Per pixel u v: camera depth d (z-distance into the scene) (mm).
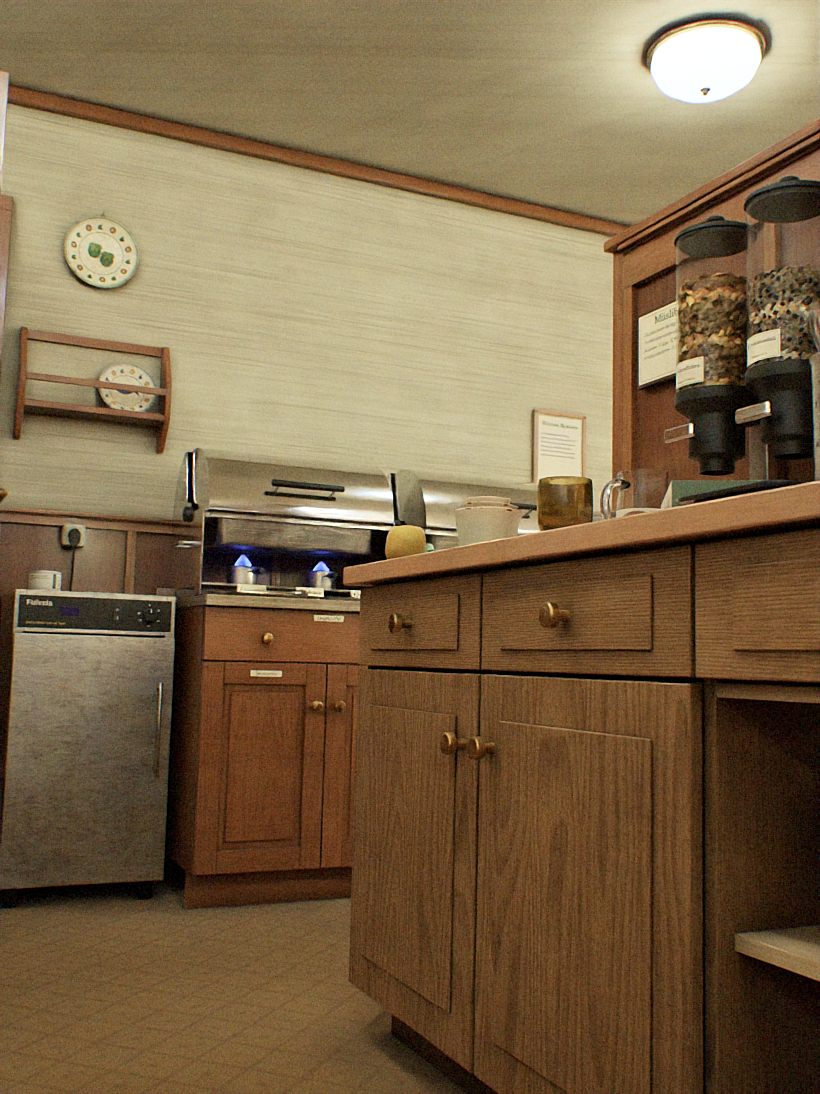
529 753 1479
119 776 3006
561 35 3162
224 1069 1808
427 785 1755
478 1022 1563
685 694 1200
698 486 1413
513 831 1503
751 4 2990
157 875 3025
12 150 3532
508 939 1495
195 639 3044
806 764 1234
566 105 3558
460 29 3145
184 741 3079
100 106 3632
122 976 2314
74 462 3527
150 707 3058
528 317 4308
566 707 1413
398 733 1870
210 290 3771
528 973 1443
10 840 2875
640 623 1275
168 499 3645
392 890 1848
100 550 3531
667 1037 1187
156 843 3032
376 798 1936
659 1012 1202
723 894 1170
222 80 3458
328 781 3073
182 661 3168
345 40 3217
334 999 2196
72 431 3533
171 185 3745
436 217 4174
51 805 2926
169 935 2664
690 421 1843
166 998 2174
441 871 1690
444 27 3137
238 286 3815
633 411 2351
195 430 3704
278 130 3777
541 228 4372
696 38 3072
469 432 4150
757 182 2034
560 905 1386
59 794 2937
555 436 4301
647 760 1246
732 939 1169
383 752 1922
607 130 3717
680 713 1205
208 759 2937
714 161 3923
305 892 3084
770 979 1186
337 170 3977
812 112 3560
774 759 1215
